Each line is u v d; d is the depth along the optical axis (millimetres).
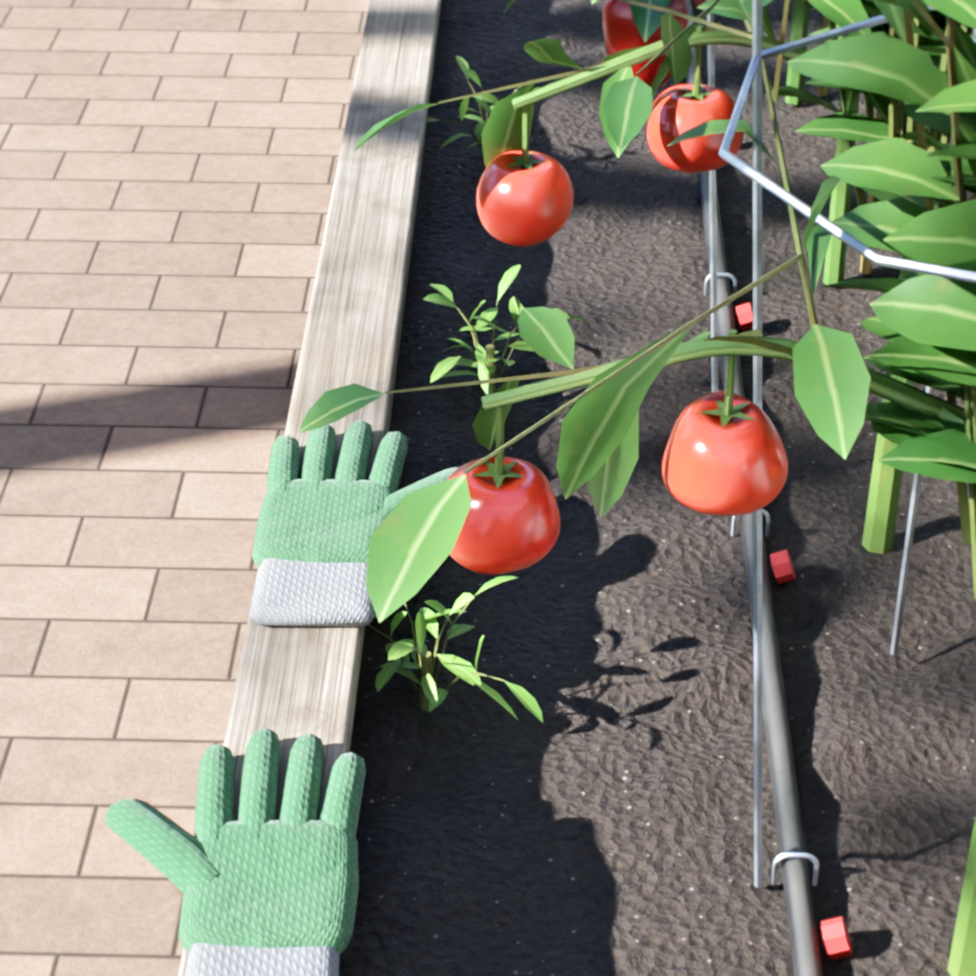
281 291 3082
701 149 1424
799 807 1388
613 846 1376
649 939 1309
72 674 2361
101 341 2961
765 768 1448
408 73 2201
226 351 2941
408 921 1321
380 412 1660
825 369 962
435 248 2051
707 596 1596
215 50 3809
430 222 2104
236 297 3067
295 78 3710
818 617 1605
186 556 2545
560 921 1328
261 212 3288
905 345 1038
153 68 3741
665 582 1613
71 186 3357
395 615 1453
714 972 1285
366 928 1316
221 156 3451
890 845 1386
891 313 1019
